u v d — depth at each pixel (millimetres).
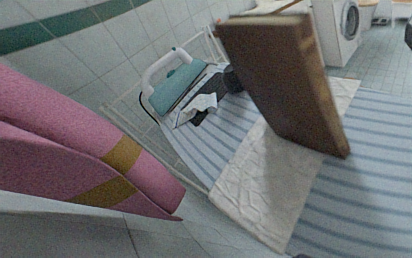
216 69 406
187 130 217
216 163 189
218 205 133
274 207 164
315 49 140
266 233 130
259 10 1007
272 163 218
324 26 1596
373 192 205
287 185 195
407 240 154
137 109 263
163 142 392
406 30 2270
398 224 171
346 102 335
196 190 510
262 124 273
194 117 247
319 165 229
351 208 185
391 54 2133
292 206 172
